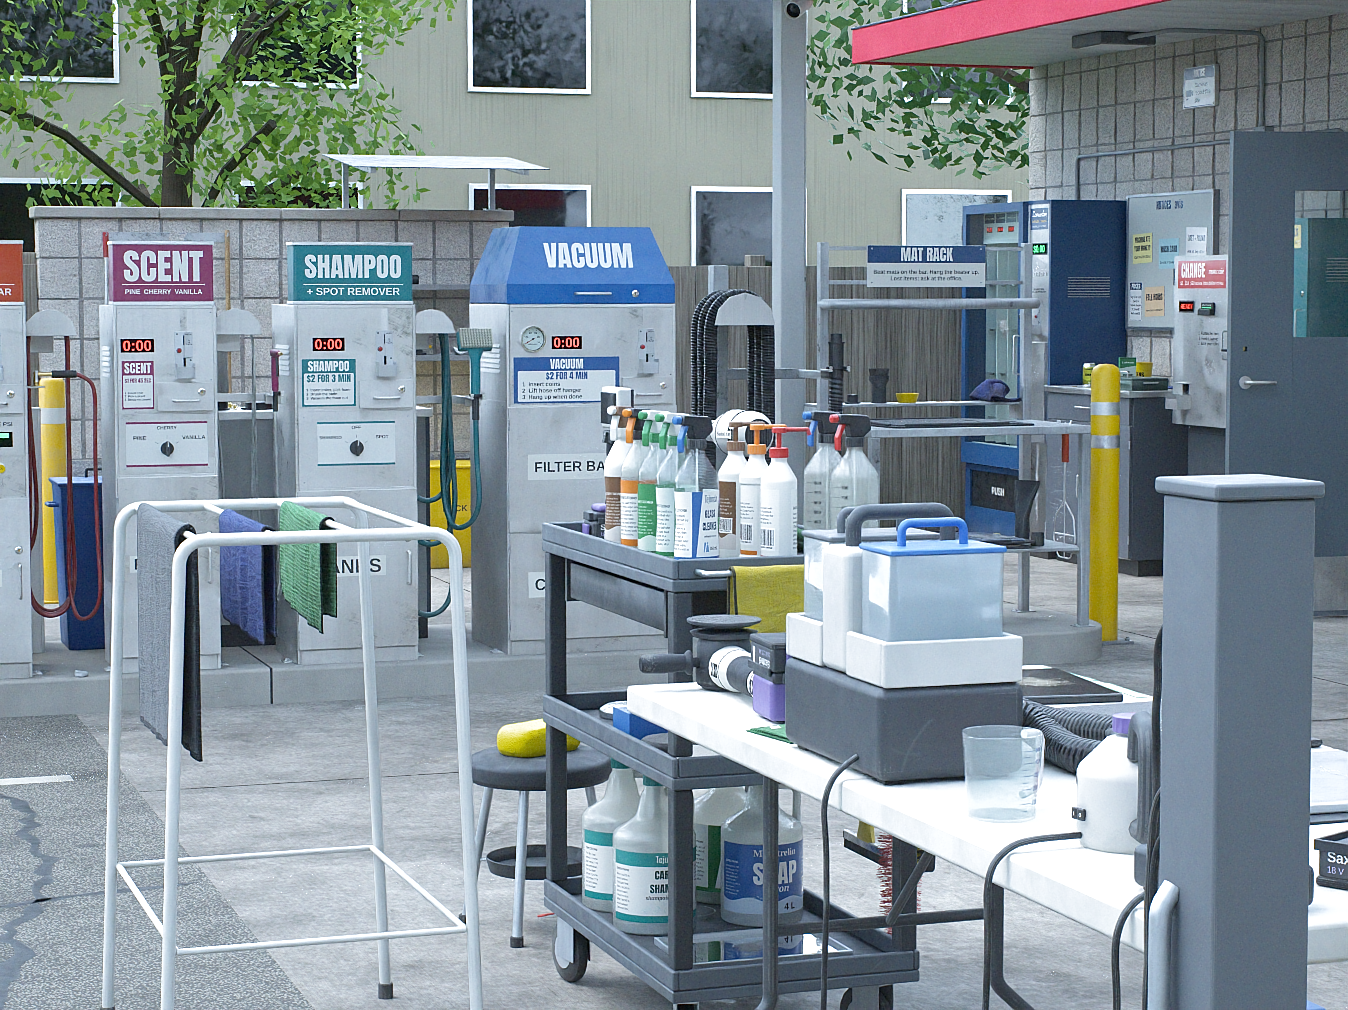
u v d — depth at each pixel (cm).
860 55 1455.3
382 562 926.0
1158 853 261.6
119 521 508.8
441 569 1353.6
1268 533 241.7
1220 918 242.9
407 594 929.7
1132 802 310.0
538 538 943.6
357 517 524.1
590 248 948.7
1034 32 1300.3
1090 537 1067.0
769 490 479.2
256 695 911.5
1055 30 1290.4
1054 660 1008.9
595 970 554.5
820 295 1032.5
